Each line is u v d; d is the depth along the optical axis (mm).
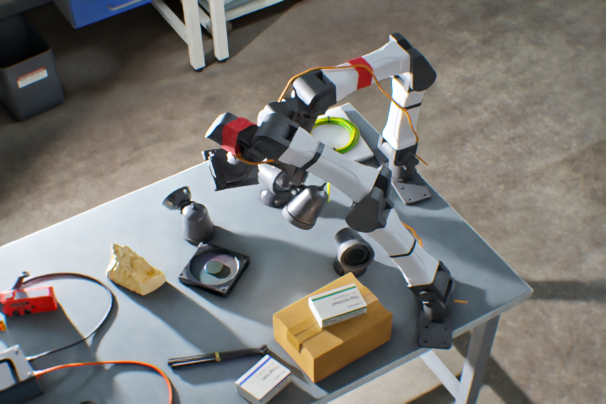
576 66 3967
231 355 2248
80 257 2447
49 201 3578
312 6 4239
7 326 2321
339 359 2186
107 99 3907
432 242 2450
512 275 2380
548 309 3228
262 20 4188
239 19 4196
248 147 2040
